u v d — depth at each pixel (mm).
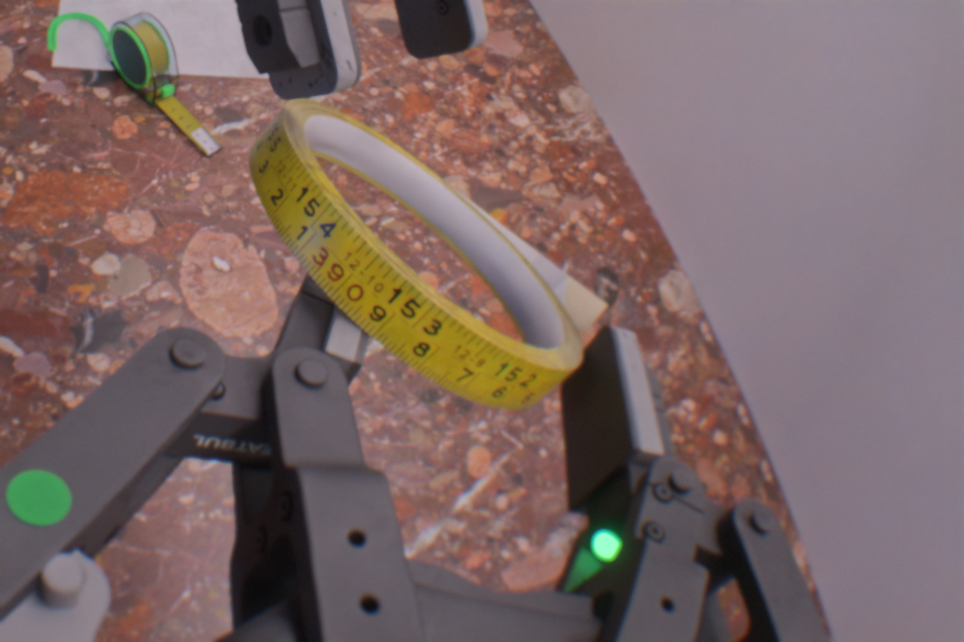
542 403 385
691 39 522
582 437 106
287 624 55
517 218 513
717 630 64
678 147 524
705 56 504
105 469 68
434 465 344
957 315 236
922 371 249
